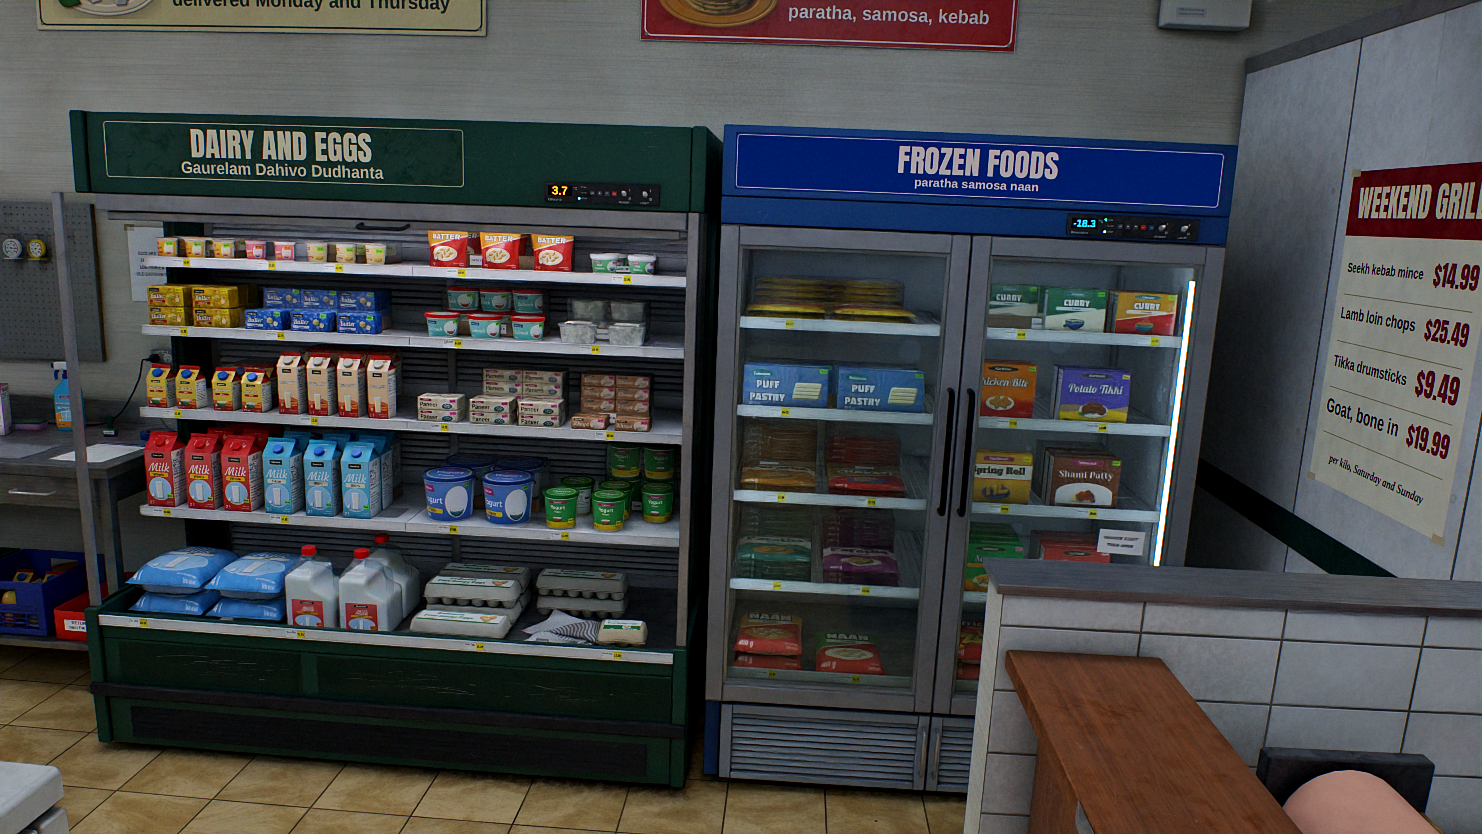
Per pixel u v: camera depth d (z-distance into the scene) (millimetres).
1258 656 1403
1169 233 2681
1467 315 2194
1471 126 2203
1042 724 1202
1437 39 2336
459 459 3420
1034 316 2898
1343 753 1285
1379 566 2478
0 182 3713
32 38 3599
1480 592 1425
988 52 3422
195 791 2961
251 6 3525
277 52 3560
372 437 3312
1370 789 1210
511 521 3209
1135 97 3422
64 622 3403
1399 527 2410
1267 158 3203
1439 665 1390
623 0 3458
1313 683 1406
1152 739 1169
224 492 3229
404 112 3577
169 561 3222
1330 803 1209
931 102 3466
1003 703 1439
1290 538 2930
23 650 3814
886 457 3253
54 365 3643
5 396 3570
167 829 2773
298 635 3030
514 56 3516
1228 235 3477
